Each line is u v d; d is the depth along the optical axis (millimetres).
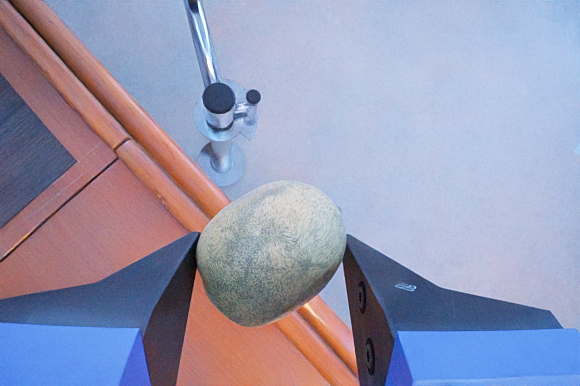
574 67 1430
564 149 1373
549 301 1286
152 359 86
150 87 1209
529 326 84
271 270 109
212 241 117
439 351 75
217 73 770
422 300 92
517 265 1287
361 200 1247
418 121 1310
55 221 324
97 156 336
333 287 1198
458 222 1280
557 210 1336
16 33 318
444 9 1385
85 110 317
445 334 78
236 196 1197
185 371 321
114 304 87
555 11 1455
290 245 109
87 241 325
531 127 1366
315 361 314
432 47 1356
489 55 1383
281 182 126
